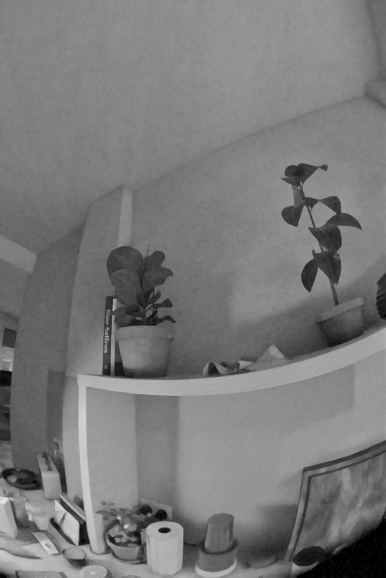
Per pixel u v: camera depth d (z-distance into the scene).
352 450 0.177
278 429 0.374
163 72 0.739
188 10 0.476
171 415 0.581
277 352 0.395
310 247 0.593
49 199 1.390
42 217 1.549
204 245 0.866
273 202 0.756
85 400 0.520
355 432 0.212
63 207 1.470
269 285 0.632
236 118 0.925
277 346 0.523
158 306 0.764
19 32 0.463
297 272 0.589
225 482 0.336
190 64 0.701
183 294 0.816
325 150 0.680
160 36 0.589
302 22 0.396
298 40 0.488
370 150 0.522
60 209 1.486
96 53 0.640
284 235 0.673
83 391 0.542
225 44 0.598
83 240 1.276
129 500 0.371
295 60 0.585
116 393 0.630
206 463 0.414
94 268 1.074
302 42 0.489
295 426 0.349
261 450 0.358
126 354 0.575
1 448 1.545
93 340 0.843
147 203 1.227
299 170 0.420
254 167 0.889
